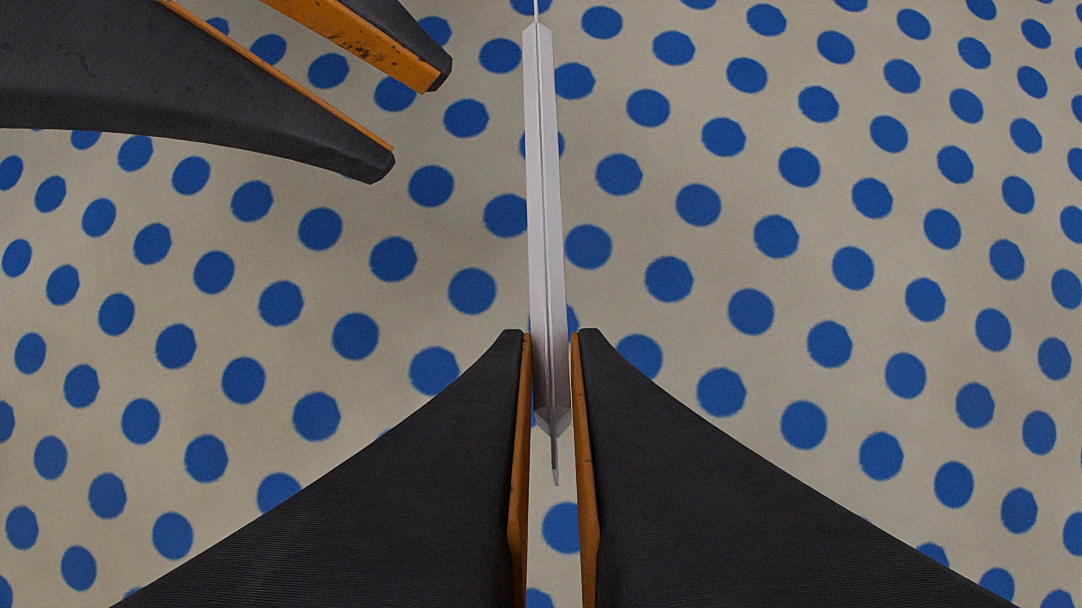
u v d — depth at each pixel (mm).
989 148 365
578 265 348
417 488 84
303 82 378
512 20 386
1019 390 329
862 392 330
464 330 340
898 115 370
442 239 352
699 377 333
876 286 344
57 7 109
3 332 342
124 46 115
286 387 334
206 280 348
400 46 138
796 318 340
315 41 385
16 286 349
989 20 390
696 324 340
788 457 323
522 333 136
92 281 349
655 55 380
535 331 137
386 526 76
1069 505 312
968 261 347
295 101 128
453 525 77
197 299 345
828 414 328
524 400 109
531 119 154
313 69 380
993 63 381
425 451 92
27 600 303
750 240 351
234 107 124
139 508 318
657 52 380
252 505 319
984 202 356
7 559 309
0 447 325
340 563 70
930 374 332
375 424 329
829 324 339
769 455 323
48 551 311
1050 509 312
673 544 73
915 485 318
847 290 344
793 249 350
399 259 350
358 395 332
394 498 82
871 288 344
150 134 130
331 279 348
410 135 368
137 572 309
